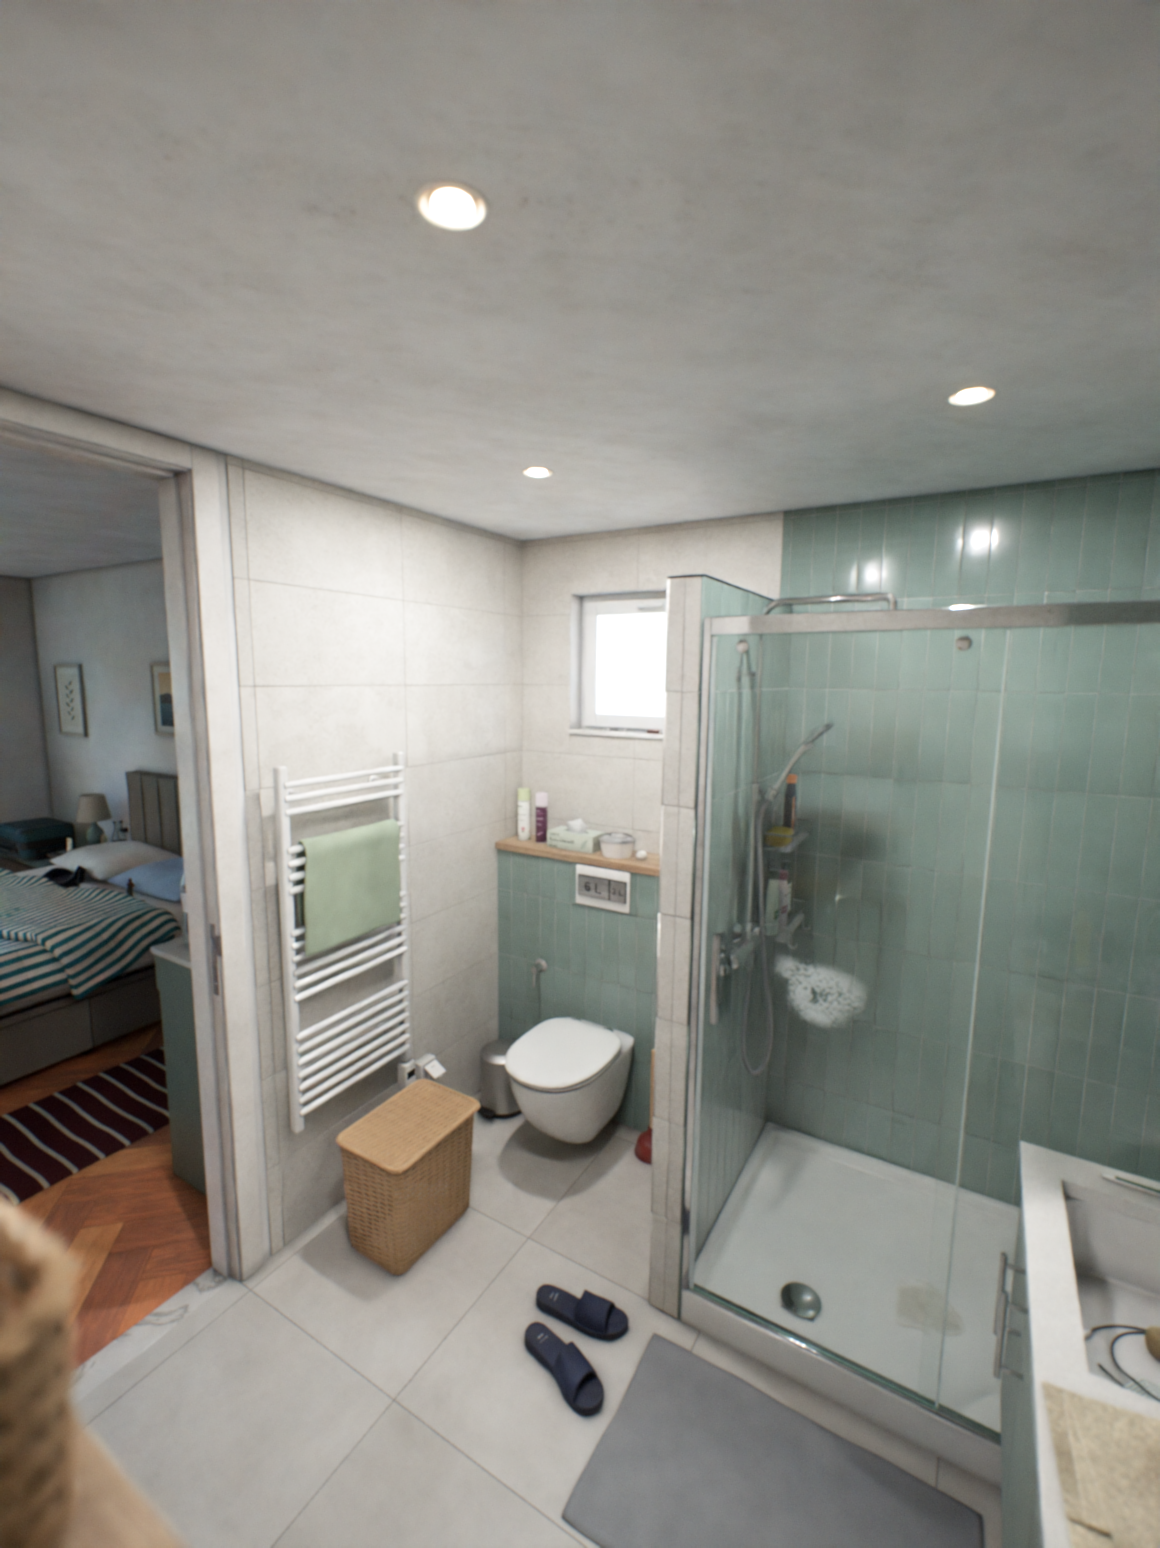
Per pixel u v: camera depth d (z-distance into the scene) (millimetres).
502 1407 1742
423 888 2658
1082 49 646
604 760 2934
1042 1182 1358
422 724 2583
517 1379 1812
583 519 2593
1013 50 647
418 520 2486
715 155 781
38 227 918
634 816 2888
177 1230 2286
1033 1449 1015
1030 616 1367
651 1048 2740
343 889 2189
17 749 5535
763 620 1641
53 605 5364
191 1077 2400
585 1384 1780
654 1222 1992
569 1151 2683
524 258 976
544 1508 1531
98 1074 3154
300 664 2109
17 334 1209
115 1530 264
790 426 1618
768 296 1068
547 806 2995
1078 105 708
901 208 866
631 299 1080
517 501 2335
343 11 615
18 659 5495
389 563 2383
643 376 1356
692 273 1009
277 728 2057
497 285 1044
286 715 2080
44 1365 240
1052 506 2041
